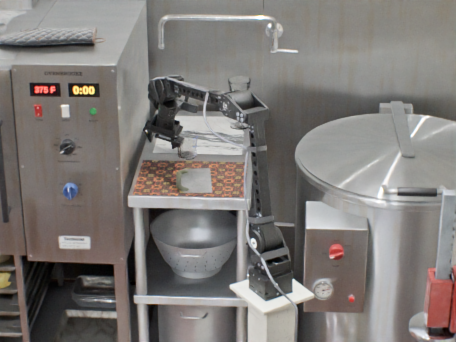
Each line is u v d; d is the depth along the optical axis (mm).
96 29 3531
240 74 4037
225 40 3987
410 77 4000
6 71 3290
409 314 3494
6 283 3804
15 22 3666
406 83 4011
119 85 3331
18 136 3376
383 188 3323
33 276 4051
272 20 3843
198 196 3416
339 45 3968
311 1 3907
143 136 3909
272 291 3111
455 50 3946
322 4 3909
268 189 3084
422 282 3446
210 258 3612
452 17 3896
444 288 2043
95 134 3357
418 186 3387
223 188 3462
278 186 4214
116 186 3425
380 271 3449
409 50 3958
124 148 3464
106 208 3459
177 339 3752
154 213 4295
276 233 3107
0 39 3436
